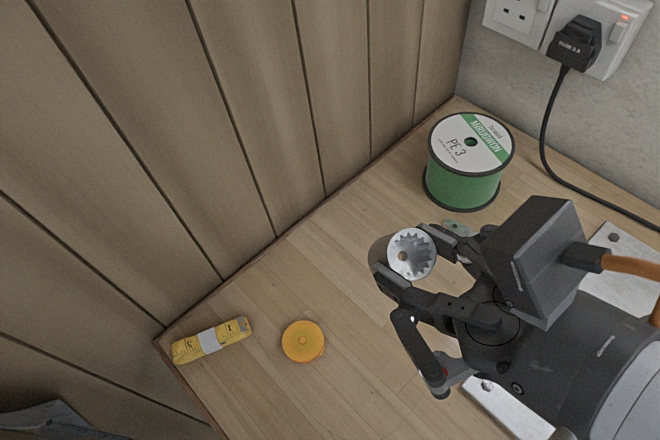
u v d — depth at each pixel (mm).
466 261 326
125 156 378
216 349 544
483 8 602
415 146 688
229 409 510
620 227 581
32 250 370
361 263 592
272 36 409
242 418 504
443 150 570
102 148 358
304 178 592
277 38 414
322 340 529
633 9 443
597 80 545
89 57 308
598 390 206
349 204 644
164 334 567
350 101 557
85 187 369
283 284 588
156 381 648
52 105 310
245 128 458
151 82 353
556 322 229
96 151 356
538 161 650
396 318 296
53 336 448
